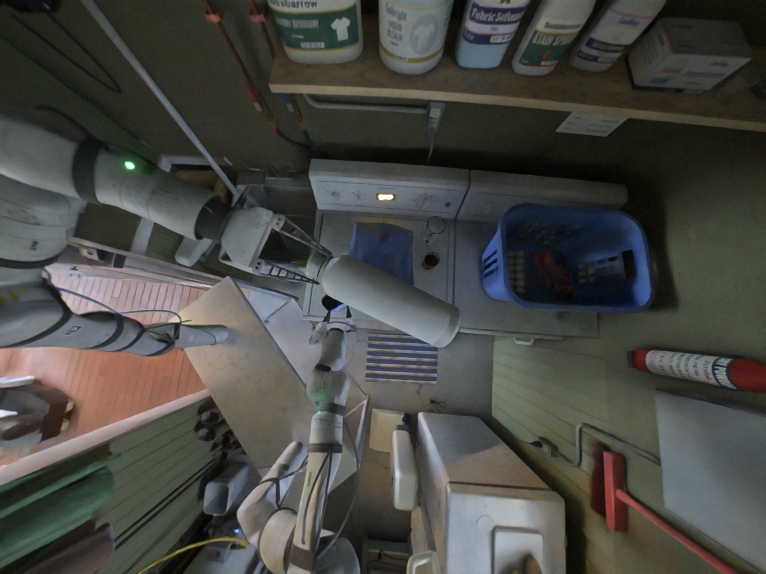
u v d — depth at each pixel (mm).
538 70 435
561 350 1074
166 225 255
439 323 337
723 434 474
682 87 423
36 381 1767
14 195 214
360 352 1773
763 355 476
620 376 786
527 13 460
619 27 374
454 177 824
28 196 221
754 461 428
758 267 494
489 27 379
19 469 688
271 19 509
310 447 405
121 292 1894
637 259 689
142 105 765
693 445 521
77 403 1732
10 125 175
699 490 501
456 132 789
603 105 431
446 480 926
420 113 729
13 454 1667
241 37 548
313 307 915
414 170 831
